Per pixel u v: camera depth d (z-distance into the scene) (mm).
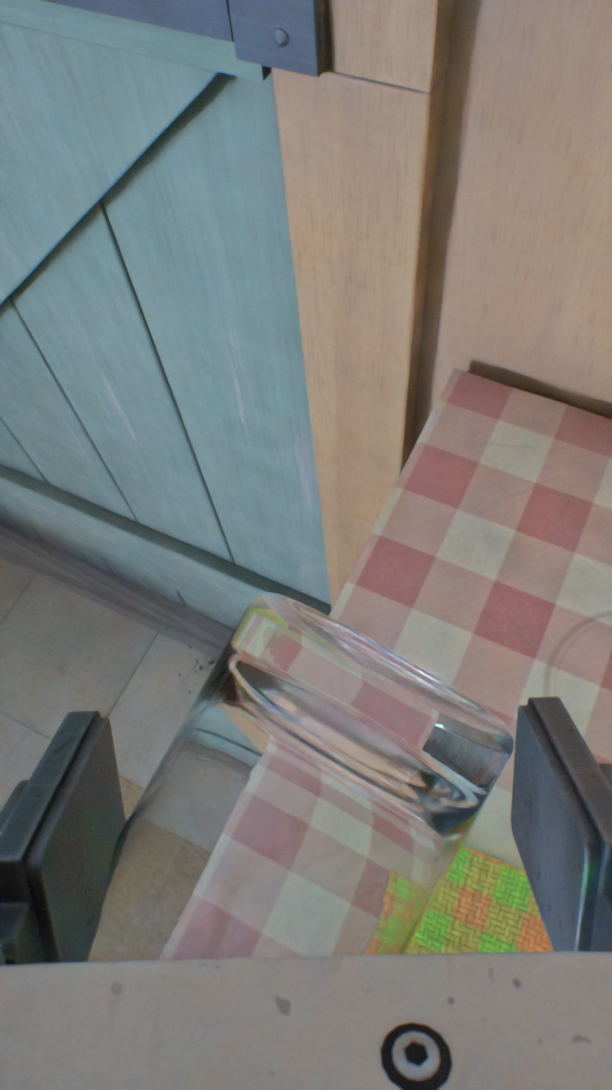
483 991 67
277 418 524
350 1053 62
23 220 432
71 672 1082
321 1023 65
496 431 335
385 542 314
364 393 393
